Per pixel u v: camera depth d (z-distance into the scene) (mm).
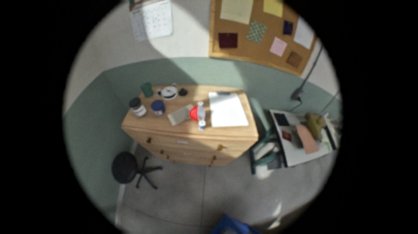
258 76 657
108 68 617
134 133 538
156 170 1131
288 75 585
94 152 570
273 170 1103
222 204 884
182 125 521
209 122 536
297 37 322
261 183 1010
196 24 420
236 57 555
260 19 329
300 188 815
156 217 726
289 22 266
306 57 401
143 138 585
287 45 400
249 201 876
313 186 739
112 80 735
